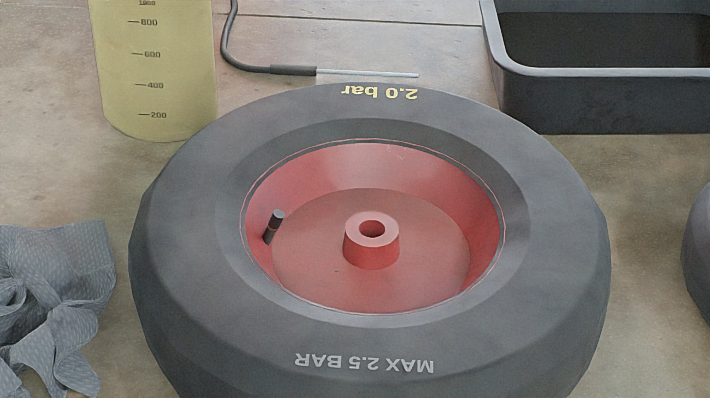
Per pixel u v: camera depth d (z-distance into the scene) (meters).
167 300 0.877
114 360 0.957
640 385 0.951
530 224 0.950
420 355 0.838
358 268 0.966
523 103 1.168
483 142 1.029
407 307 0.936
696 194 1.136
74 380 0.922
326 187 1.039
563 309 0.875
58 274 1.015
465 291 0.902
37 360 0.901
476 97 1.248
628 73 1.131
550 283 0.897
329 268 0.966
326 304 0.936
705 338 0.992
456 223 1.014
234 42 1.316
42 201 1.104
